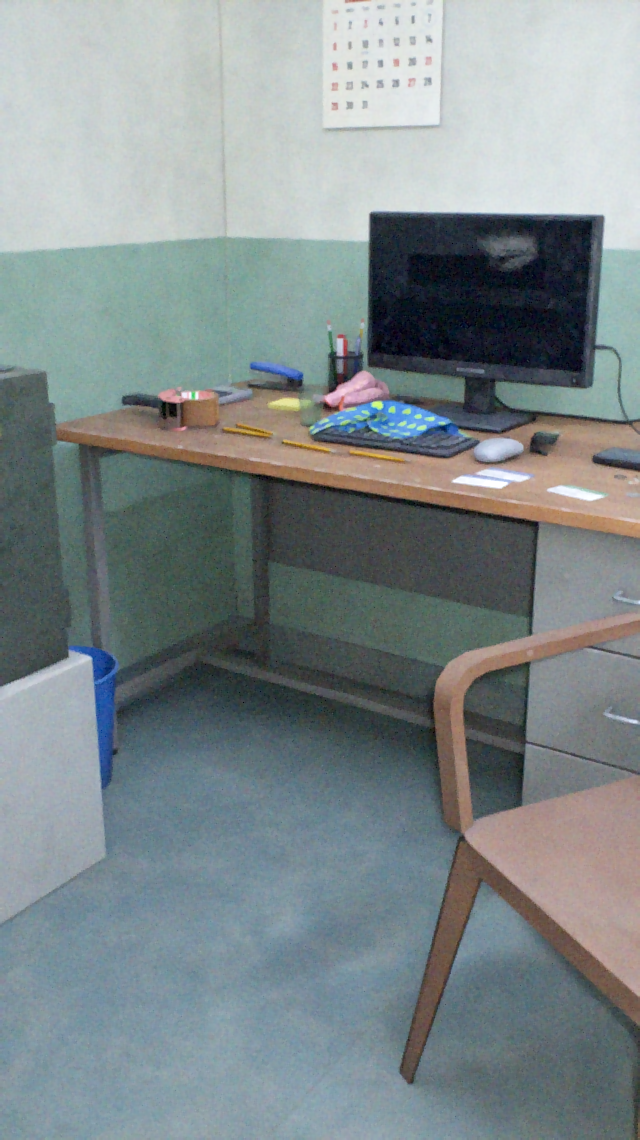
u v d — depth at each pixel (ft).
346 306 9.024
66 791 6.981
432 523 8.870
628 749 6.105
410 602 9.434
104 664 8.324
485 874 4.901
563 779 6.382
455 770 4.994
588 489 6.185
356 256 8.854
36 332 8.057
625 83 7.400
